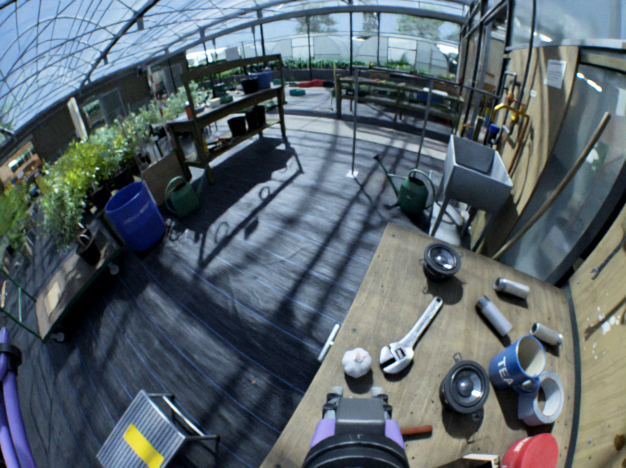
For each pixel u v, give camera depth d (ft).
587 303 0.908
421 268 1.641
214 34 17.251
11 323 3.407
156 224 5.900
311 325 4.276
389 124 12.211
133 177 6.090
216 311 4.537
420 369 1.137
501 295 1.389
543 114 1.940
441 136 11.168
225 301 4.707
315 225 6.211
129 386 3.211
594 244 1.016
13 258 6.318
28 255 5.967
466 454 0.721
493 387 0.955
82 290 4.051
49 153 17.295
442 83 12.284
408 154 9.208
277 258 5.479
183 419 2.691
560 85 1.303
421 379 1.094
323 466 0.284
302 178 7.943
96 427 2.358
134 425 2.037
